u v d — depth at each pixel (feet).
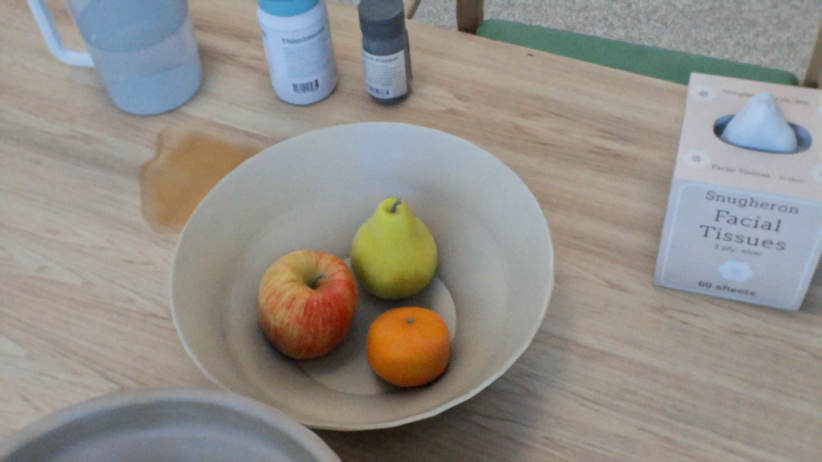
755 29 7.058
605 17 7.231
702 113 2.488
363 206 2.781
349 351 2.584
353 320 2.515
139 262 2.832
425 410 2.312
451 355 2.536
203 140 3.118
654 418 2.438
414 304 2.664
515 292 2.515
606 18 7.223
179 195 2.982
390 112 3.150
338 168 2.757
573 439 2.415
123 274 2.809
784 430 2.398
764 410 2.434
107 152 3.112
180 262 2.478
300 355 2.492
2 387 2.600
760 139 2.391
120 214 2.949
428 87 3.211
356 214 2.780
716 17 7.161
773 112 2.366
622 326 2.607
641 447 2.392
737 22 7.115
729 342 2.559
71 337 2.685
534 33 4.897
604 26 7.170
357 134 2.730
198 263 2.530
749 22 7.108
